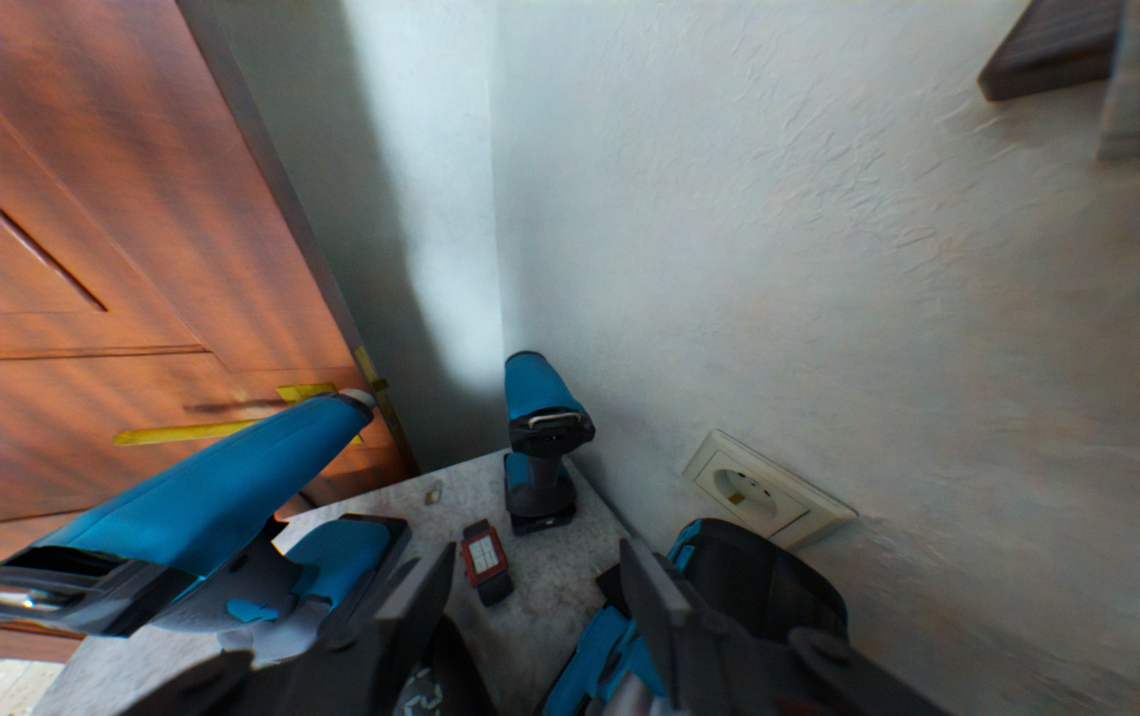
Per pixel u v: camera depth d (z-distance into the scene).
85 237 0.190
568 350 0.364
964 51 0.085
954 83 0.087
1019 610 0.102
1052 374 0.085
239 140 0.172
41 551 0.112
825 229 0.121
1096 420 0.081
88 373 0.235
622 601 0.243
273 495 0.148
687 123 0.161
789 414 0.153
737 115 0.139
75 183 0.168
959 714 0.123
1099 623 0.089
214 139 0.170
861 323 0.119
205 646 0.213
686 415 0.217
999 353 0.092
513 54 0.300
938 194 0.095
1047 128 0.077
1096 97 0.071
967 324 0.096
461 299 0.539
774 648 0.054
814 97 0.114
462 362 0.628
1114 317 0.076
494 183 0.441
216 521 0.125
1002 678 0.110
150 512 0.115
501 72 0.333
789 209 0.130
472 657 0.215
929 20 0.088
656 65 0.168
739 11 0.128
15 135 0.154
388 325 0.504
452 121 0.382
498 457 0.413
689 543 0.120
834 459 0.140
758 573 0.102
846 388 0.129
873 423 0.124
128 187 0.174
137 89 0.152
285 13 0.278
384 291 0.468
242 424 0.243
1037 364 0.087
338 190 0.370
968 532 0.108
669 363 0.219
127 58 0.145
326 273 0.248
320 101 0.320
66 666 0.200
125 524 0.110
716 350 0.181
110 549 0.105
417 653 0.065
